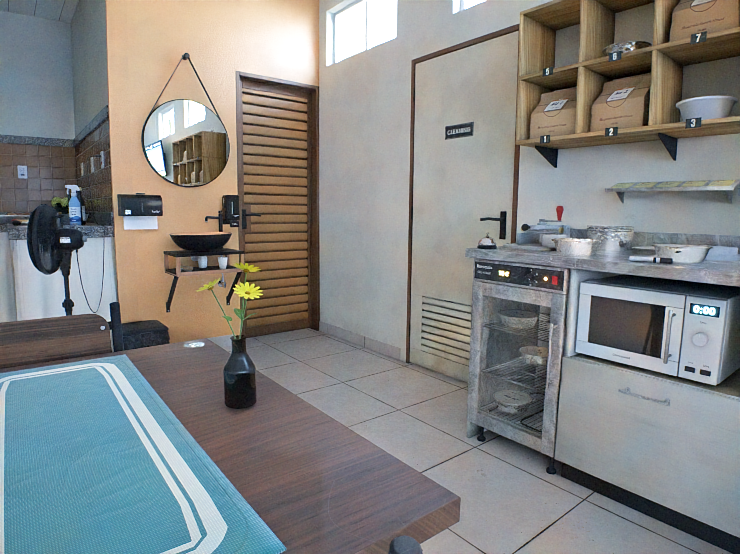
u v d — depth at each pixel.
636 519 1.597
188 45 3.250
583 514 1.632
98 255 3.103
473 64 2.682
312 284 4.192
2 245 3.768
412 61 3.054
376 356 3.467
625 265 1.536
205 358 0.970
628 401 1.581
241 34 3.475
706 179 1.828
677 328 1.489
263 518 0.463
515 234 2.547
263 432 0.648
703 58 1.749
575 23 2.174
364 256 3.619
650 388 1.522
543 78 2.101
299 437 0.635
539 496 1.744
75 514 0.455
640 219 2.040
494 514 1.638
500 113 2.567
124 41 2.998
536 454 2.057
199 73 3.320
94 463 0.551
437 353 3.084
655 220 1.992
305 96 3.967
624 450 1.601
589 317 1.724
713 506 1.390
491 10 2.556
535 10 2.047
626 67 1.902
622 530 1.541
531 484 1.824
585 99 1.950
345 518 0.465
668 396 1.479
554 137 2.025
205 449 0.597
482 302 2.058
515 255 1.869
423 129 3.033
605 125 1.891
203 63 3.329
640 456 1.559
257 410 0.720
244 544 0.422
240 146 3.664
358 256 3.679
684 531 1.521
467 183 2.786
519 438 1.946
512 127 2.515
